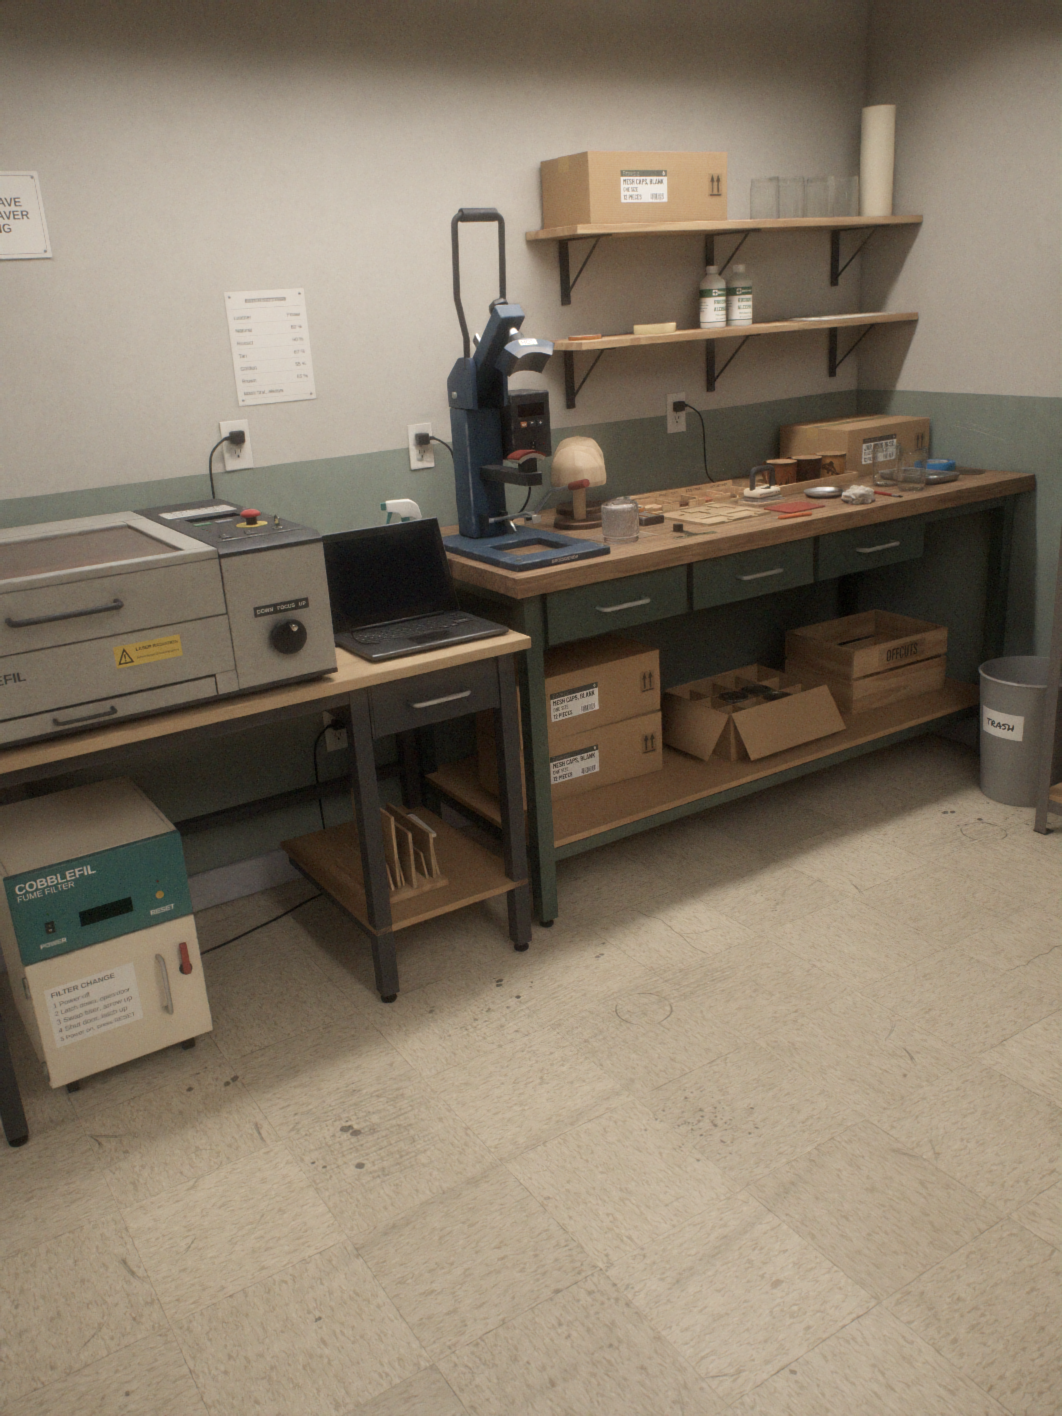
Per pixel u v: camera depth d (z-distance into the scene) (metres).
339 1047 2.516
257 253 2.797
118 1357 1.798
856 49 3.606
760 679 3.655
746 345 3.661
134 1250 2.003
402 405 3.092
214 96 2.660
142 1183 2.157
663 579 2.843
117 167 2.590
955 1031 2.442
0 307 2.535
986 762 3.474
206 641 2.199
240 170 2.730
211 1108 2.348
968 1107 2.219
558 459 3.050
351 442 3.041
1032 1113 2.193
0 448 2.603
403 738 3.130
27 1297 1.920
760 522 3.023
